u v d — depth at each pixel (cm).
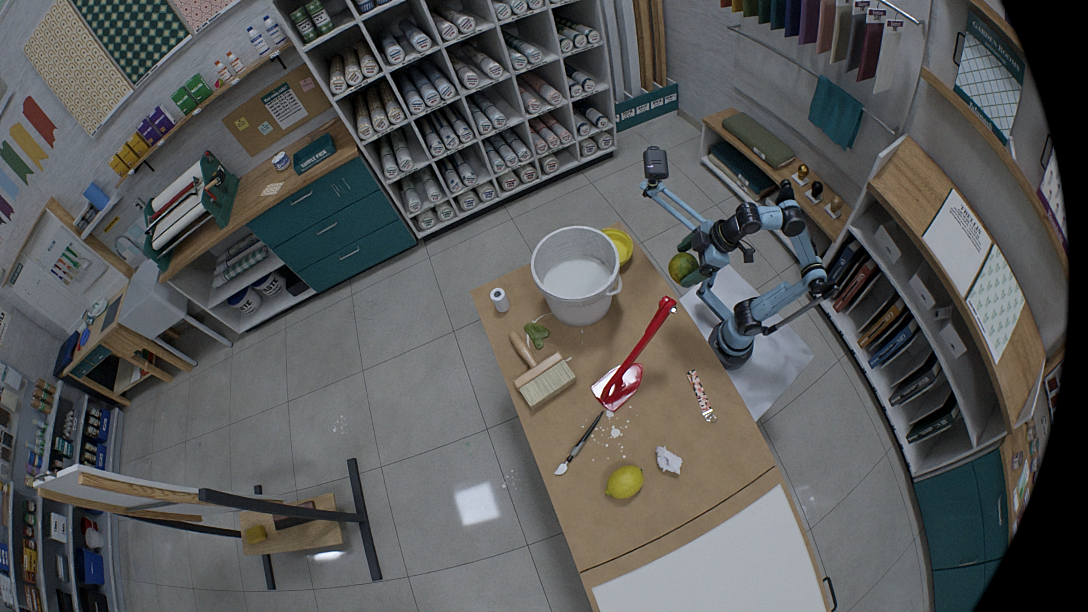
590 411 91.1
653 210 211.2
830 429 108.4
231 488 201.0
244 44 169.3
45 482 59.2
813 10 77.9
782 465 112.8
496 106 220.6
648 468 77.6
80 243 197.1
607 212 222.4
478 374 194.3
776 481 61.4
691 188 209.6
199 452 226.3
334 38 185.1
